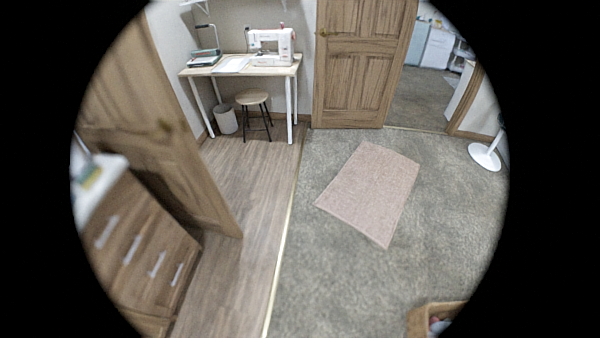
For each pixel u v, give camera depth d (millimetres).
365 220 1383
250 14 1530
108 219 584
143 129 674
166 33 1336
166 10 1259
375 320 980
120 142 765
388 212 1418
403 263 1178
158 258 848
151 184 1002
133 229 703
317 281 1143
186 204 1095
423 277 1107
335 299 1070
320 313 1025
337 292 1095
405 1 1200
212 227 1281
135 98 568
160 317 843
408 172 1676
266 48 1736
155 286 819
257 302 1075
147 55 443
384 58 1558
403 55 1512
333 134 2083
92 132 760
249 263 1229
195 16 1584
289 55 1406
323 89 1801
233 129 2147
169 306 924
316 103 1915
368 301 1049
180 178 880
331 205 1480
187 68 1611
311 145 1977
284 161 1838
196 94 1720
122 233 645
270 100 2152
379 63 1588
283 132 2141
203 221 1234
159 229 841
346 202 1492
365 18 1332
